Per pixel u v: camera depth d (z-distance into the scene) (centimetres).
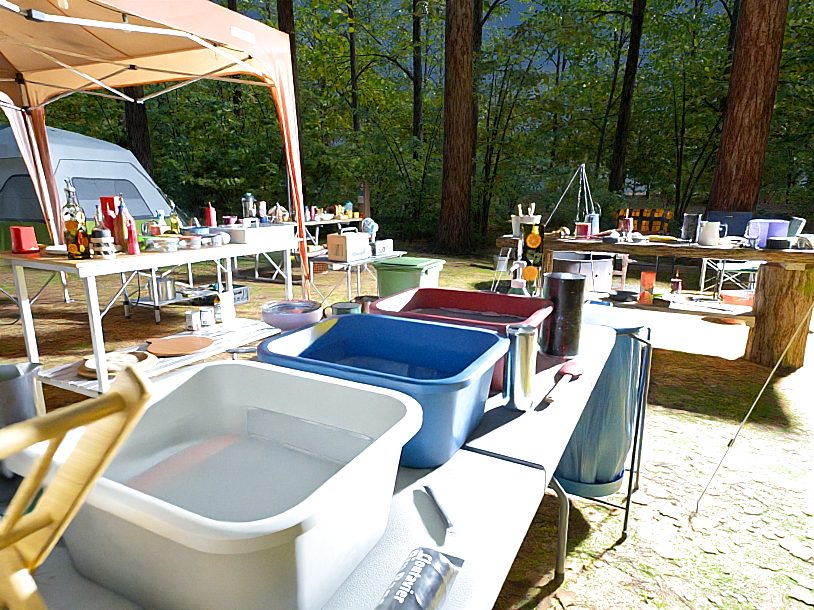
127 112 1338.8
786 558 166.5
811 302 334.3
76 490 31.2
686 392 298.2
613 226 1167.4
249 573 41.7
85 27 367.1
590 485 178.1
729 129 736.0
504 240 400.0
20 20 372.7
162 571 46.2
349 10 2981.7
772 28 687.8
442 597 48.1
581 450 174.7
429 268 160.3
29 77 466.8
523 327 93.9
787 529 180.2
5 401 66.0
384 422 64.5
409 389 68.4
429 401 70.6
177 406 70.7
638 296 386.0
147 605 49.8
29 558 35.8
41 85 462.0
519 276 130.5
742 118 719.5
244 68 355.7
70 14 355.7
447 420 73.1
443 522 62.9
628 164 3636.3
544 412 95.0
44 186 491.0
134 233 219.5
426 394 70.1
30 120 475.8
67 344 382.4
